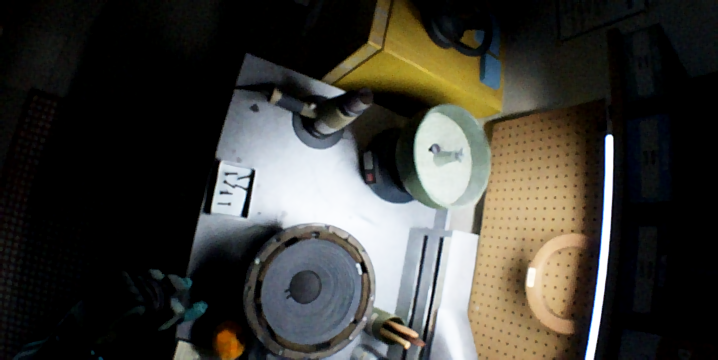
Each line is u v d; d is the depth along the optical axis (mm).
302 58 1299
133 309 372
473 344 789
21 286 1110
